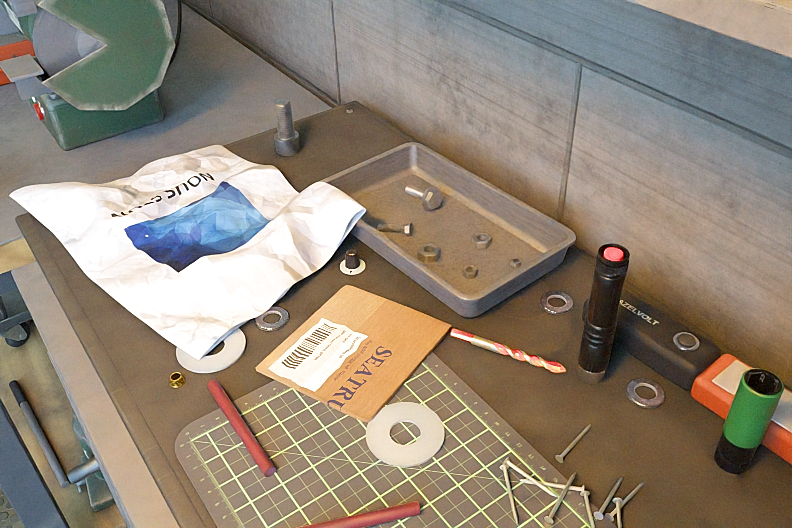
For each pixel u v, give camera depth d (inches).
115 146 41.21
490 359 25.19
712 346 23.72
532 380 24.41
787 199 22.41
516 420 23.16
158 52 37.32
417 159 33.97
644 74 24.99
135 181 34.46
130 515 22.99
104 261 29.83
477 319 26.73
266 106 44.37
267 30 48.54
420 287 28.18
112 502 53.80
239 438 22.79
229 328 26.12
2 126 43.44
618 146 27.19
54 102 39.18
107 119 41.16
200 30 53.94
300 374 24.51
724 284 25.61
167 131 42.35
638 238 28.14
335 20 40.73
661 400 23.43
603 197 28.85
